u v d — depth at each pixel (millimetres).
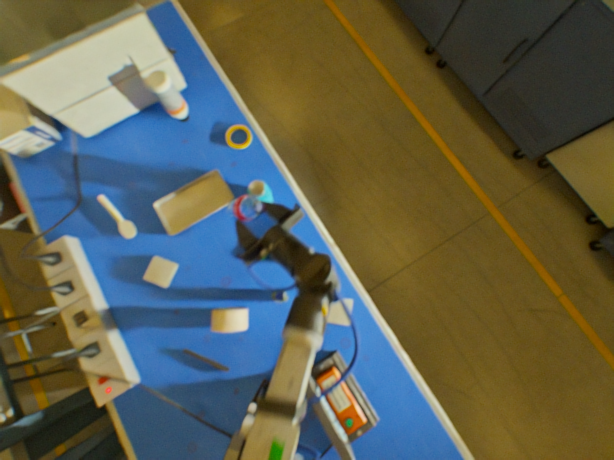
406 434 649
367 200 1659
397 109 1787
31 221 763
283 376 313
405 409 660
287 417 292
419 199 1659
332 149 1730
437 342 1489
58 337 1501
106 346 650
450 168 1700
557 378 1450
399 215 1638
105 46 616
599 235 1609
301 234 750
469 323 1509
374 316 707
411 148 1729
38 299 1544
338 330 698
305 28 1923
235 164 794
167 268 716
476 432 1398
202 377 676
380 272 1568
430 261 1581
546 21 1183
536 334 1496
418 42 1896
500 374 1455
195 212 760
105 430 1296
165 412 660
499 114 1611
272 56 1876
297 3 1969
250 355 686
